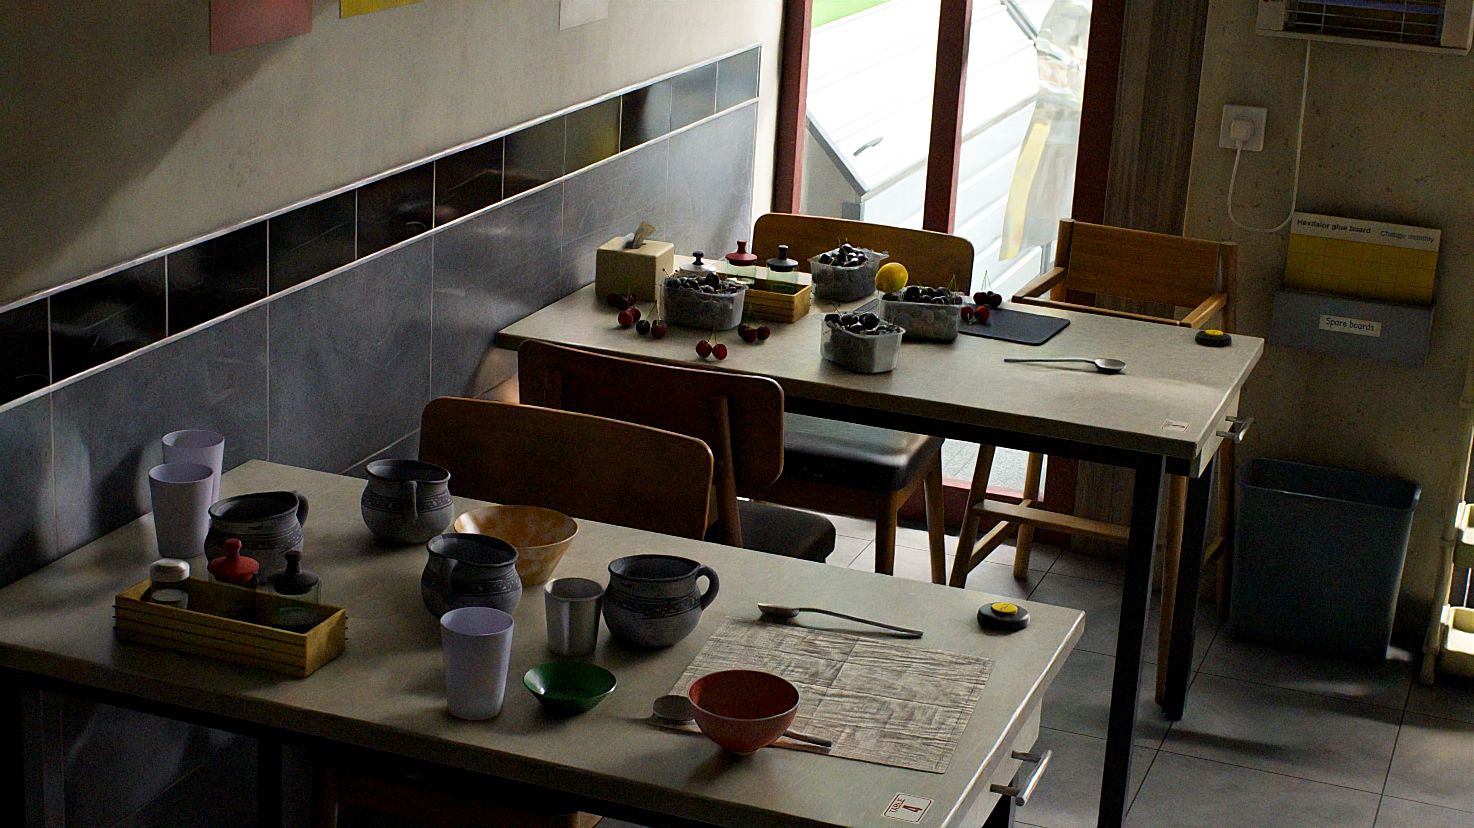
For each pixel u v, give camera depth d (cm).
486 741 253.5
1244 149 481.0
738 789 246.0
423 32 369.3
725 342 409.8
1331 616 480.7
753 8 508.3
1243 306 492.7
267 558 289.1
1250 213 487.4
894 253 476.5
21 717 278.5
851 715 264.8
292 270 341.1
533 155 412.5
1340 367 488.9
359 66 352.0
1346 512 473.4
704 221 497.6
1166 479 508.0
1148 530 380.4
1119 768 392.6
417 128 372.3
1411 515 471.9
